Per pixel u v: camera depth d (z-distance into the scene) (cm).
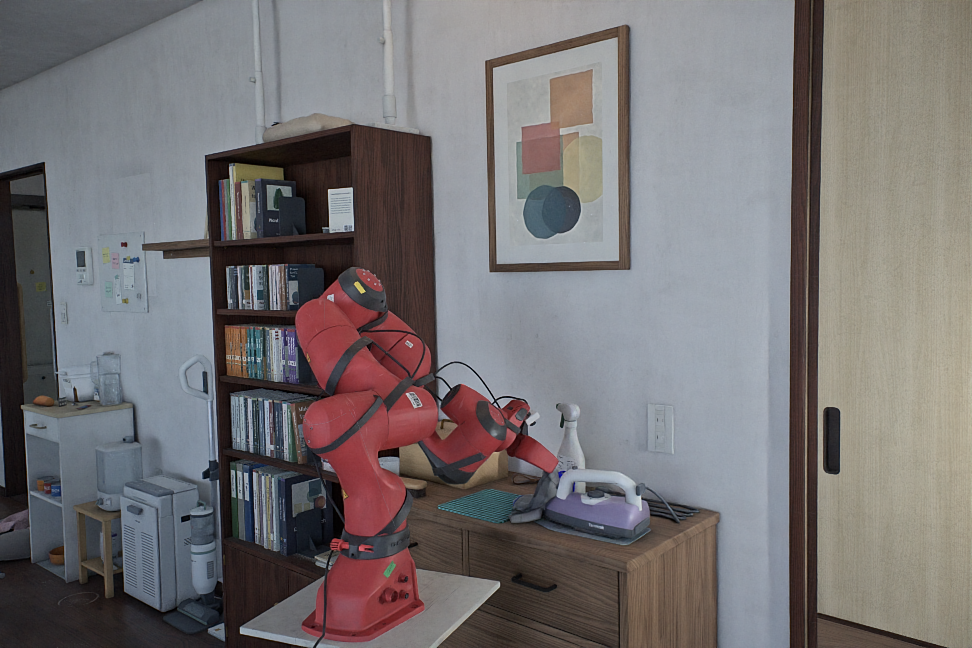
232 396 277.3
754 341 180.8
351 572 134.8
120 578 368.3
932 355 158.3
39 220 654.3
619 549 163.9
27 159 454.2
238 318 282.3
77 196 414.7
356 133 220.9
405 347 167.0
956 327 155.3
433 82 241.8
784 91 172.9
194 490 336.0
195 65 330.6
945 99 154.1
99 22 349.8
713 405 188.4
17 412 514.6
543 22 213.5
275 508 265.8
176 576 331.5
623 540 168.7
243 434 275.3
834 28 166.4
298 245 277.6
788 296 175.1
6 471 511.2
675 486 196.5
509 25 221.2
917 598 163.2
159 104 352.5
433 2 239.6
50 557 386.9
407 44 248.1
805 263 171.5
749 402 182.5
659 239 194.8
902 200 160.0
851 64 164.6
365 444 134.6
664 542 168.0
